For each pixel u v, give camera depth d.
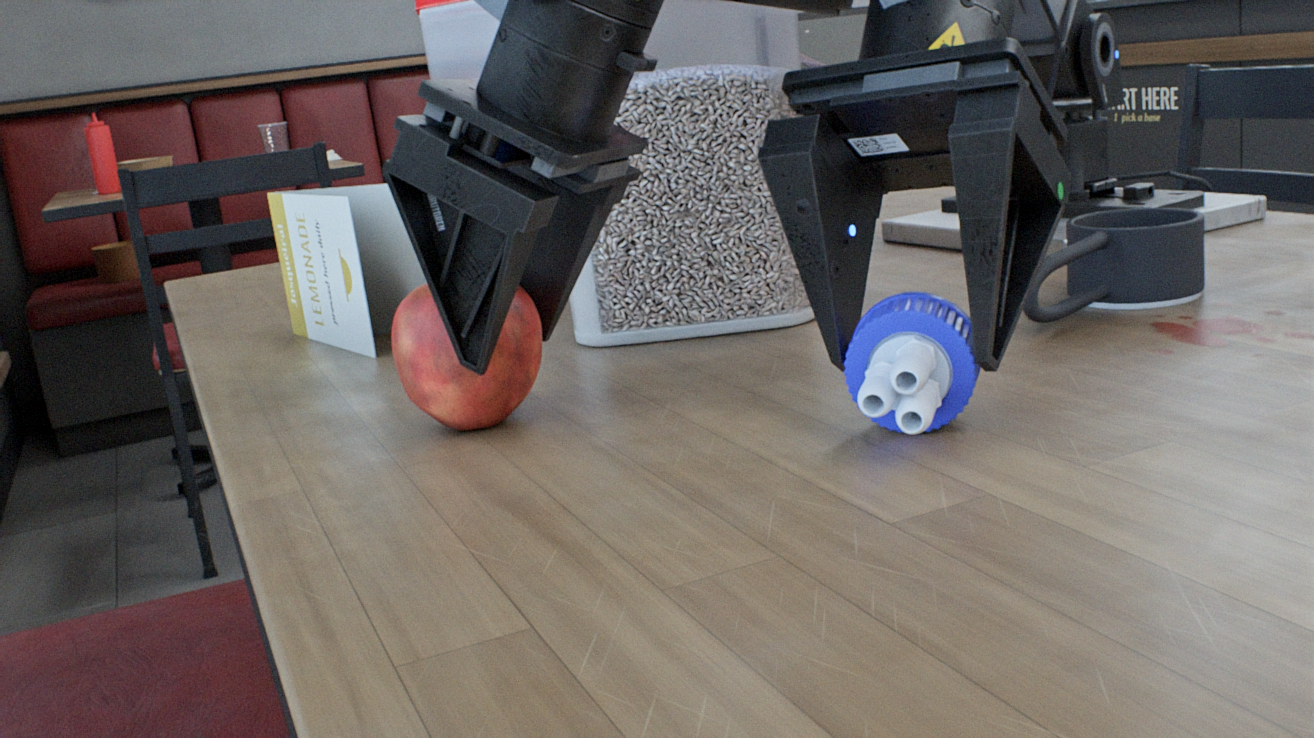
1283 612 0.323
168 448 3.466
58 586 2.511
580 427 0.565
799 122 0.509
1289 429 0.456
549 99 0.514
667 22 3.673
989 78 0.461
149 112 3.694
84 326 3.396
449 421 0.570
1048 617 0.336
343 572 0.426
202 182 2.298
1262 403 0.488
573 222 0.590
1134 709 0.287
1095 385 0.538
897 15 0.505
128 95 3.641
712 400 0.584
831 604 0.359
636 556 0.411
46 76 3.649
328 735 0.318
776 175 0.509
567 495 0.477
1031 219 0.502
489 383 0.558
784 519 0.428
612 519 0.447
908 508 0.425
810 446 0.501
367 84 3.956
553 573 0.405
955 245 0.893
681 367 0.652
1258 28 3.751
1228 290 0.681
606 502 0.465
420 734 0.313
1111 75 0.871
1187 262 0.657
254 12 3.851
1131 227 0.717
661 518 0.442
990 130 0.454
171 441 3.536
